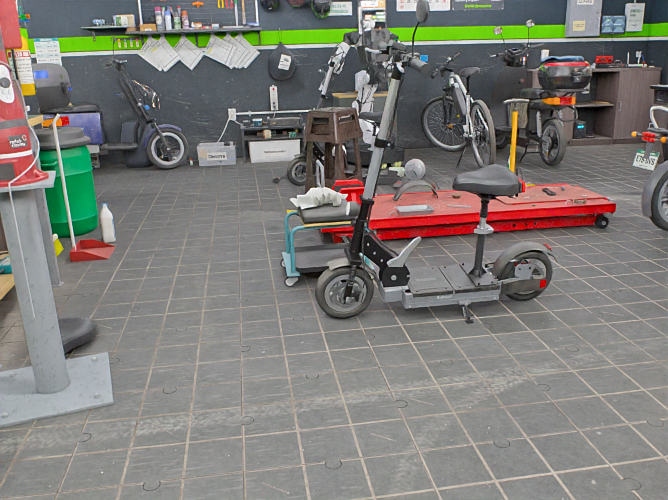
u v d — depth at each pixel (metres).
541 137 5.615
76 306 2.852
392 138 5.798
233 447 1.796
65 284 3.138
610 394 2.008
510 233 3.772
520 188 2.500
